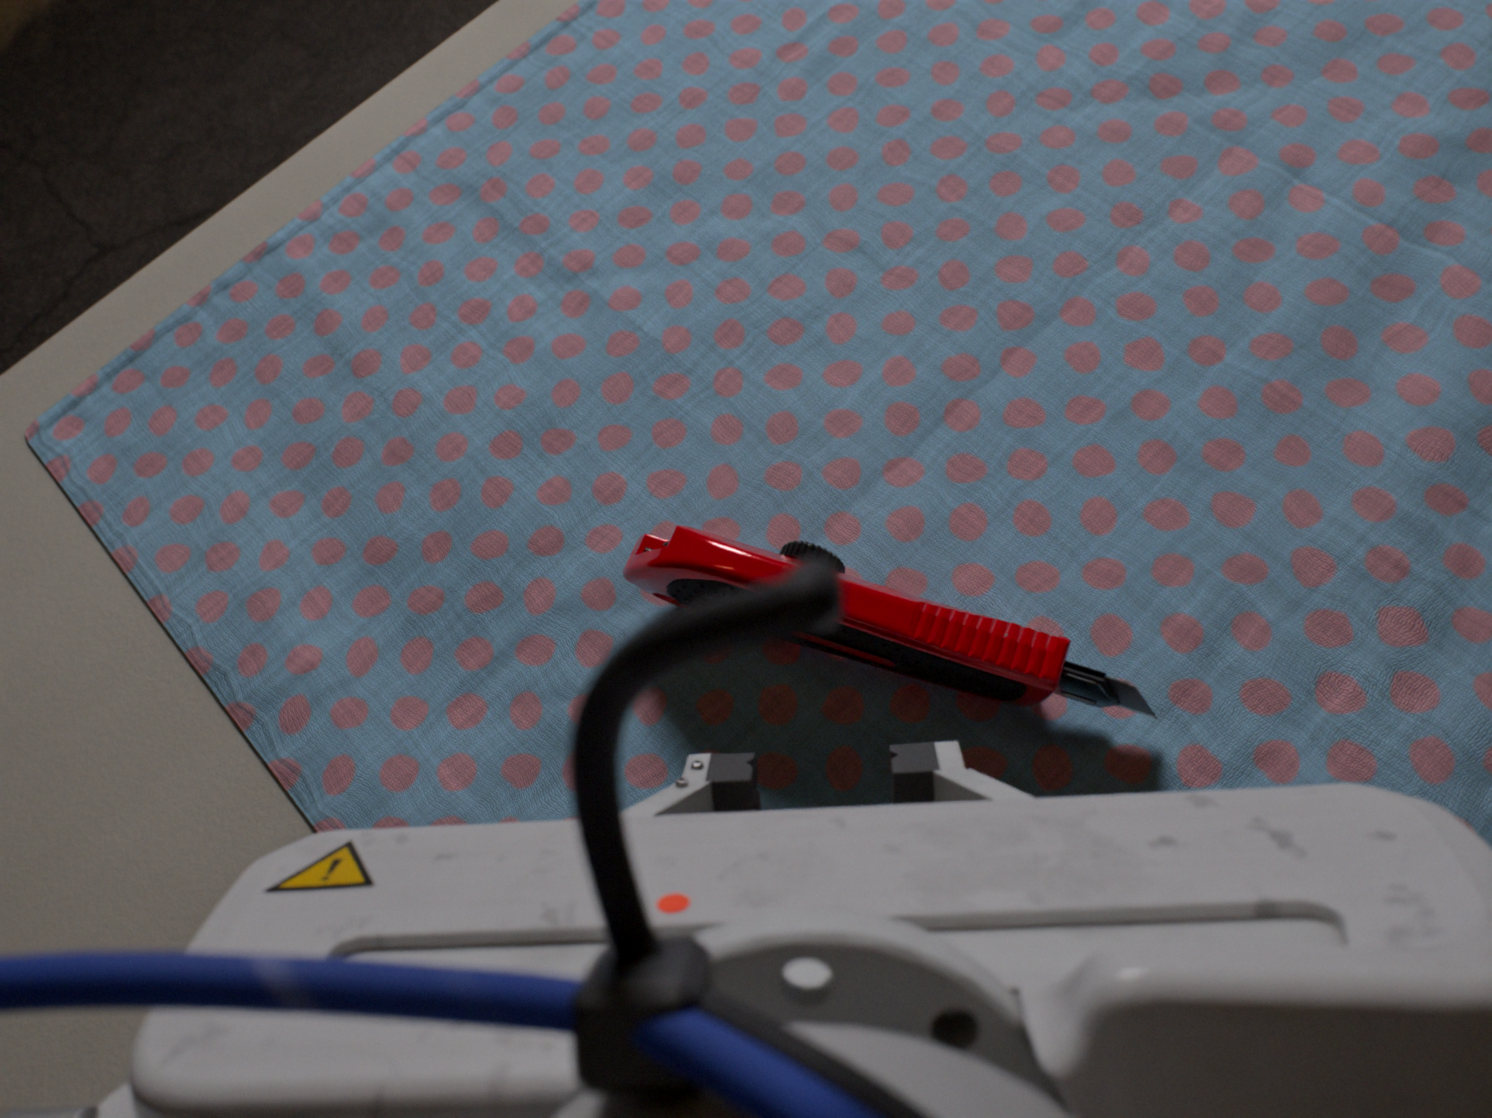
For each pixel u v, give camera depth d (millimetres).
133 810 416
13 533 480
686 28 540
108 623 452
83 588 462
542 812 388
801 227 478
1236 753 358
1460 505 380
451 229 510
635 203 499
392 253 510
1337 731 356
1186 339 424
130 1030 381
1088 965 145
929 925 175
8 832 420
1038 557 397
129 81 1447
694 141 509
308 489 463
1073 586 391
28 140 1430
